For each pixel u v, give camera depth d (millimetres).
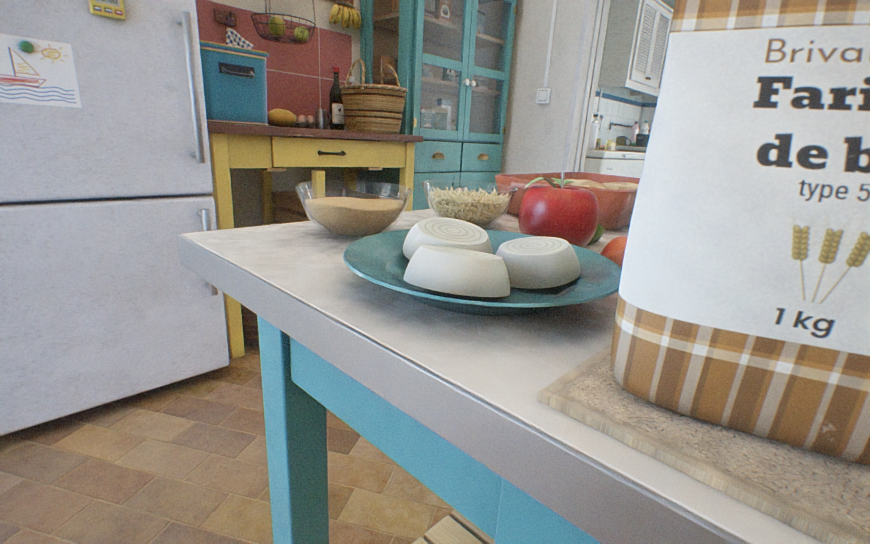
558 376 212
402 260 354
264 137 1644
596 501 158
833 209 136
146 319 1383
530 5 2649
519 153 2881
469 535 780
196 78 1270
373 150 1998
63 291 1218
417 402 218
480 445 193
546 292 312
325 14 2263
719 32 163
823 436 153
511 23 2622
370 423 360
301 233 464
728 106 155
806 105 145
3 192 1086
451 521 806
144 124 1256
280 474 492
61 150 1143
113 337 1331
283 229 477
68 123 1140
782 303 145
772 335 150
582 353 237
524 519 235
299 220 2076
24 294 1161
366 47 2378
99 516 1035
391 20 2283
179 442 1288
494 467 190
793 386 153
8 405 1194
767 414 160
